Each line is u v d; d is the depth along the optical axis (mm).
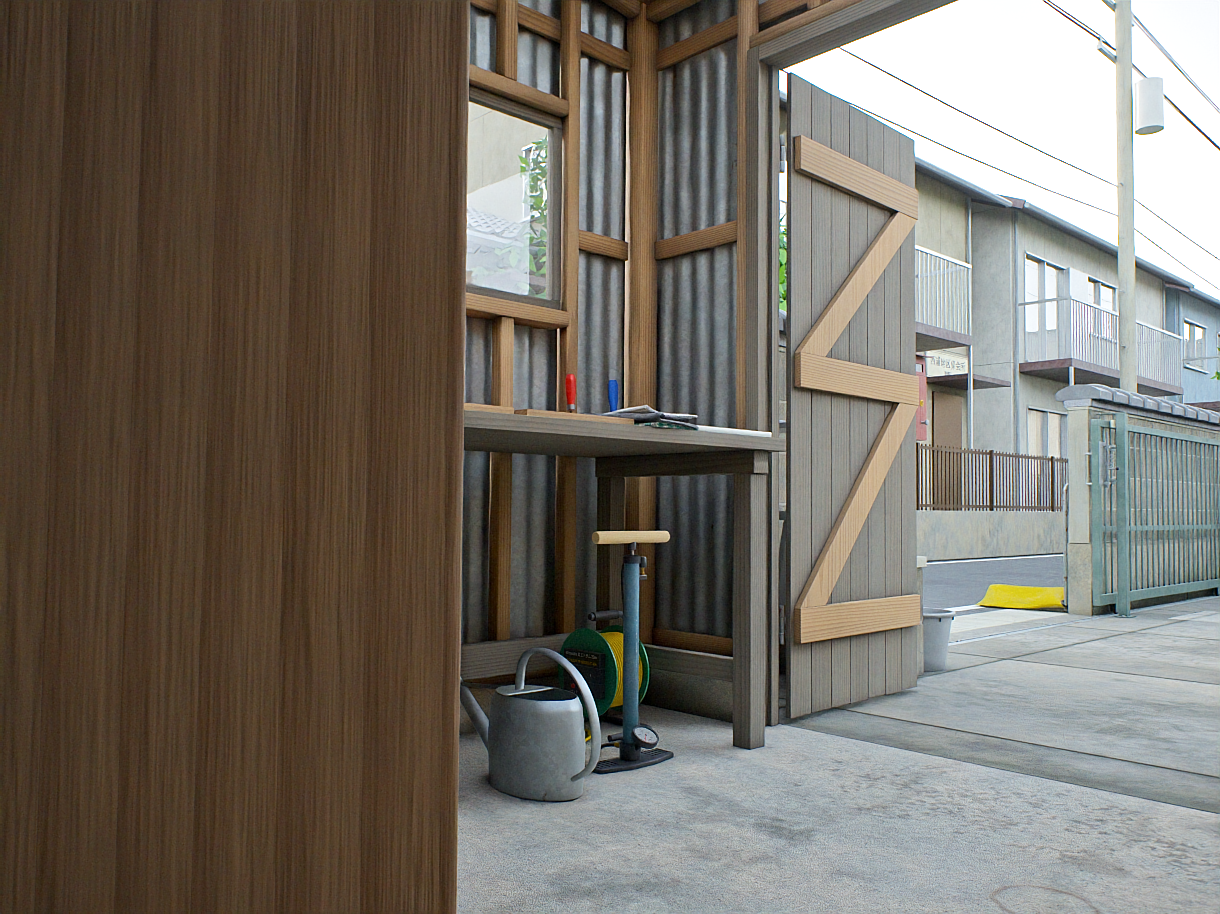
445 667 109
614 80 3225
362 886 102
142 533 88
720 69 3057
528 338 2942
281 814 96
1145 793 2149
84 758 84
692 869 1672
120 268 87
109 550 86
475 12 2853
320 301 100
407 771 106
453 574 111
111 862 86
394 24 107
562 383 2960
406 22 108
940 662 3767
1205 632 5067
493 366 2808
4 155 81
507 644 2661
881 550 3193
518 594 2900
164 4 90
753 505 2537
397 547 106
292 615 97
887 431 3195
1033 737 2673
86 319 85
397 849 105
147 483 88
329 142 101
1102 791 2161
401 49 108
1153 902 1548
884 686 3186
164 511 89
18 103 82
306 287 99
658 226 3243
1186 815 1995
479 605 2796
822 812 1994
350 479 102
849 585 3051
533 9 2991
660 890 1579
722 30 3020
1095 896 1570
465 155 114
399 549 106
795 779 2236
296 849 97
